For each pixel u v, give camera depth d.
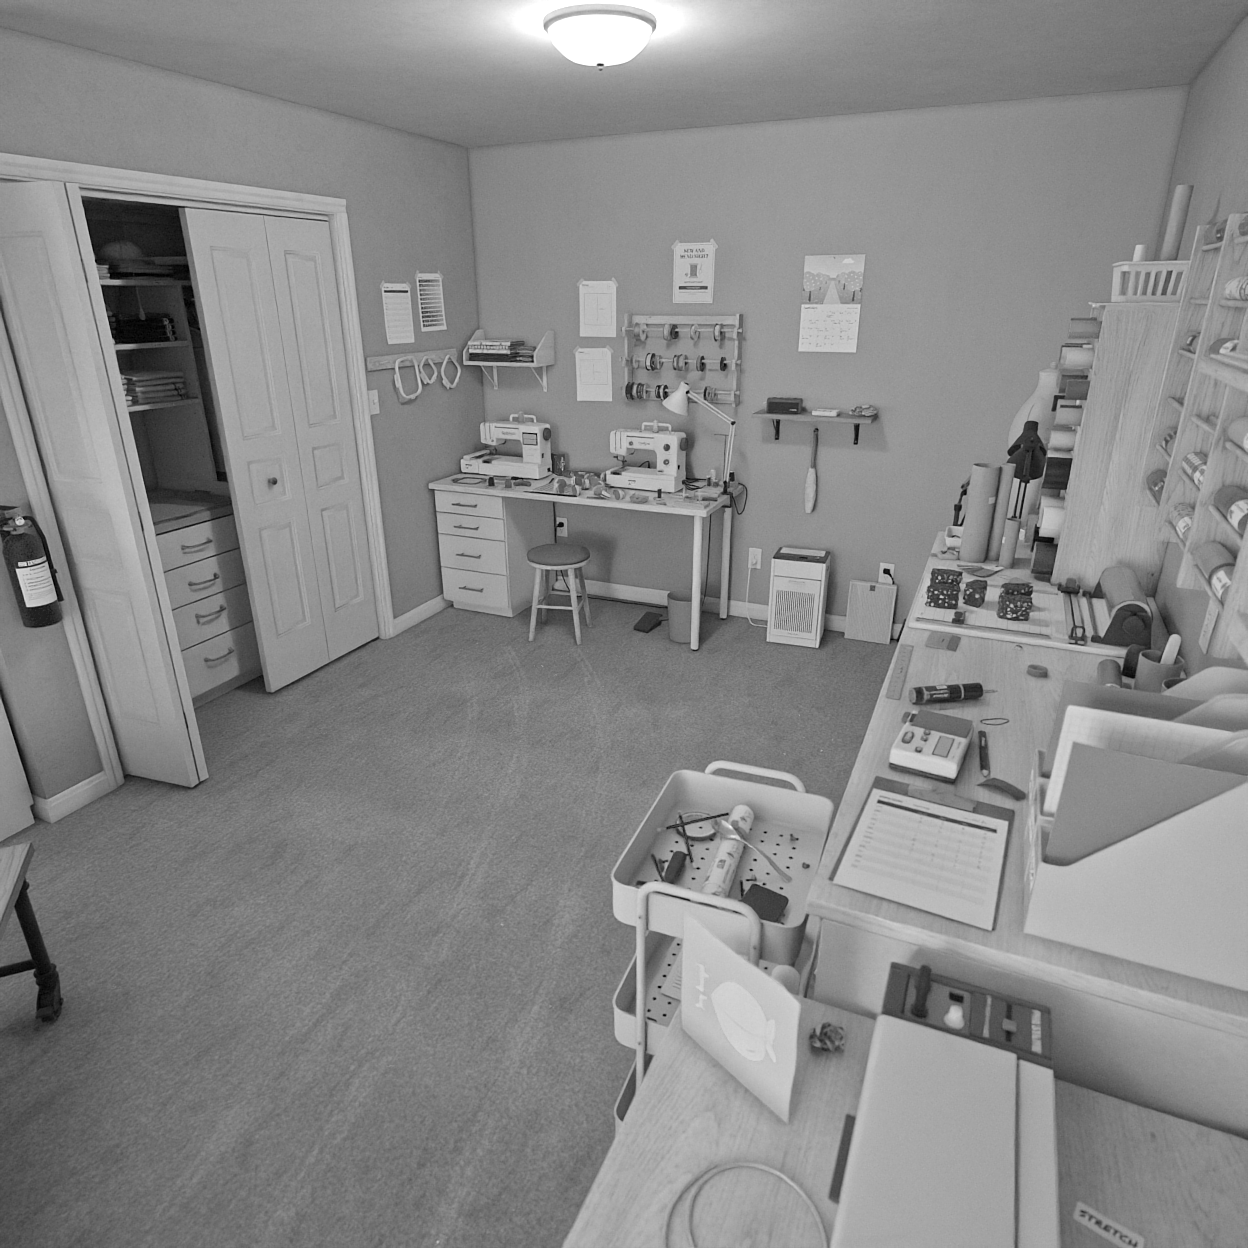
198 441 3.758
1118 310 2.156
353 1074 1.961
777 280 4.042
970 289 3.720
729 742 3.399
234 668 3.799
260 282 3.414
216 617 3.667
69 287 2.445
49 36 2.512
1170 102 3.229
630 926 2.414
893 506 4.180
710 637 4.436
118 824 2.895
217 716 3.635
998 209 3.576
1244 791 0.953
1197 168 2.764
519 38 2.561
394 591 4.448
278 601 3.760
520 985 2.210
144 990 2.202
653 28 2.401
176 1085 1.936
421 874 2.636
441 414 4.592
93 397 2.563
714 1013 1.103
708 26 2.457
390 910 2.483
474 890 2.564
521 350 4.534
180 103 2.956
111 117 2.746
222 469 3.928
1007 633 2.072
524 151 4.337
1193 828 0.990
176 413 3.755
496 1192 1.701
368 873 2.642
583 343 4.565
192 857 2.723
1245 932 1.006
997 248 3.625
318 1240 1.617
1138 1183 0.969
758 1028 1.038
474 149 4.445
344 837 2.818
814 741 3.402
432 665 4.122
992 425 3.870
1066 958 1.082
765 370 4.211
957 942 1.116
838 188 3.799
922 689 1.740
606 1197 0.958
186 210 3.070
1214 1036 1.014
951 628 2.107
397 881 2.605
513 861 2.694
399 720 3.591
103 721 3.027
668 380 4.438
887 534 4.239
